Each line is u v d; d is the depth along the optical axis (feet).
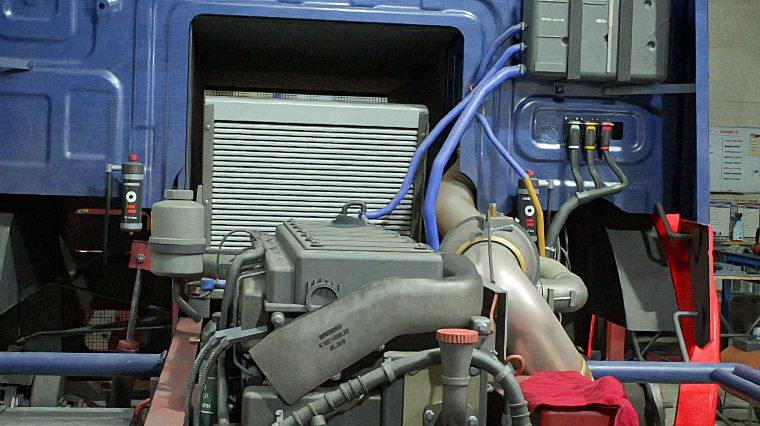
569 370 8.597
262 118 12.372
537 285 10.562
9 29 11.431
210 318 16.518
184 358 10.179
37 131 11.479
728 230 37.409
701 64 11.254
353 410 7.500
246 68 14.273
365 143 12.578
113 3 11.501
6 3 11.431
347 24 11.989
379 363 7.742
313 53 13.326
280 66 14.107
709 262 11.231
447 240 9.898
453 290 7.507
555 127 12.098
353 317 7.409
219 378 8.350
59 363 10.181
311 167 12.579
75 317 17.688
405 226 12.876
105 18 11.500
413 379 7.443
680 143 12.343
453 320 7.517
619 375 10.794
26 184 11.460
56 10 11.490
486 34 12.009
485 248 9.267
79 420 10.371
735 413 24.216
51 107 11.464
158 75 11.626
